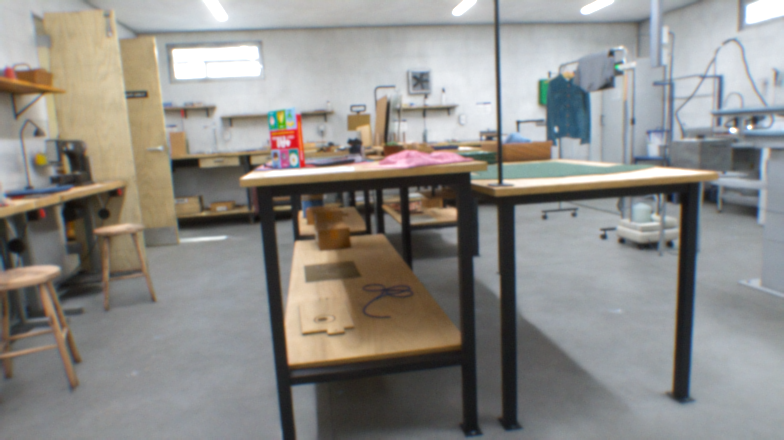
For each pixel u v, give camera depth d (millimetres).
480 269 3713
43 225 3785
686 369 1803
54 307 2313
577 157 7498
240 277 3856
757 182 3023
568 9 6349
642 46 7304
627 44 7355
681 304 1774
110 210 4102
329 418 1840
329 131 6870
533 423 1735
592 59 4663
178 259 4589
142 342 2656
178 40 6396
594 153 7532
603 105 7368
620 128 7008
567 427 1699
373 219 6212
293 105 6743
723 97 5935
